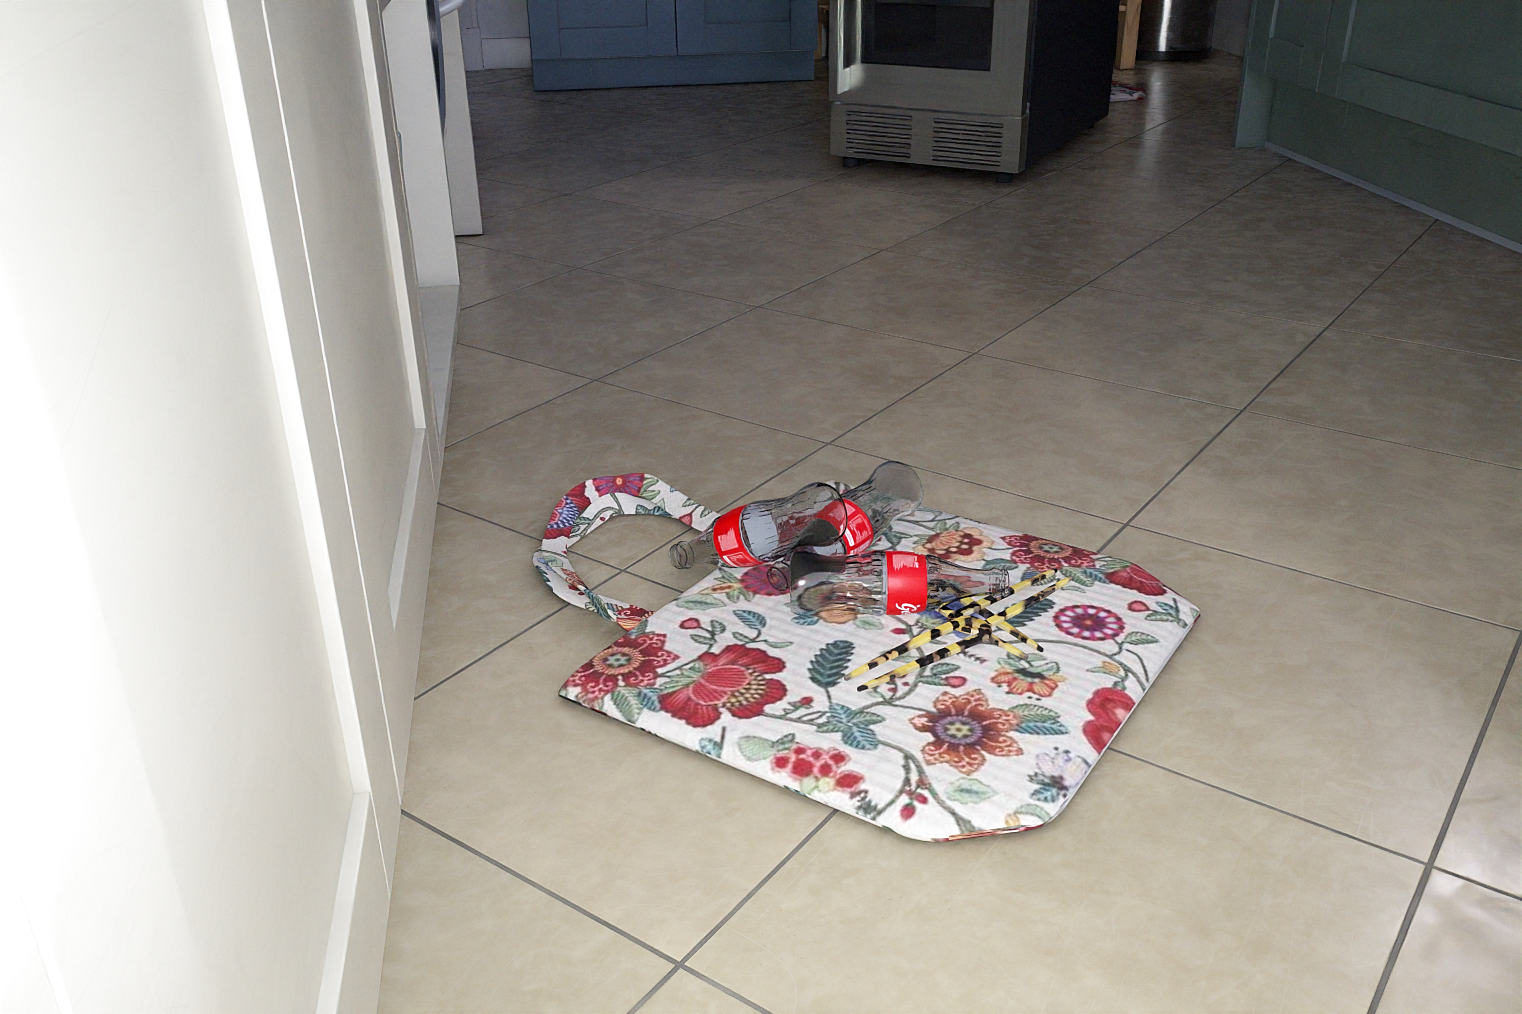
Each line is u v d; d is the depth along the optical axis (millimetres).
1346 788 911
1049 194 2387
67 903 274
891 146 2586
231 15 495
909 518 1237
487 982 766
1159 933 794
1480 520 1256
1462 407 1498
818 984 762
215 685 425
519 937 797
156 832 332
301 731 544
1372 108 2248
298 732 538
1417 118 2135
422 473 994
